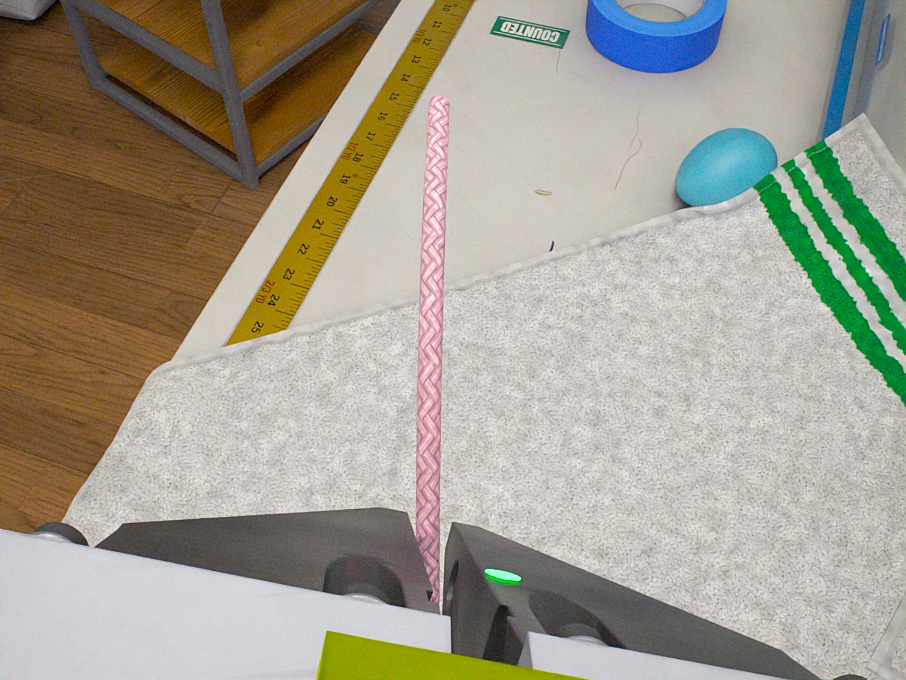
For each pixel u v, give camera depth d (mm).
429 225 147
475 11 920
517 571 123
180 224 1975
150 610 78
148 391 679
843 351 700
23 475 1657
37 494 1637
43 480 1652
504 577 115
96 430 1707
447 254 753
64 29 2322
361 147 818
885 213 682
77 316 1845
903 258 685
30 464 1669
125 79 2131
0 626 72
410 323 712
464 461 649
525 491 637
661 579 604
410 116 840
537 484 640
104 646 73
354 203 783
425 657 62
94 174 2053
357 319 713
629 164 808
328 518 131
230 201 2010
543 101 851
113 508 626
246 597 82
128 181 2041
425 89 859
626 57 867
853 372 690
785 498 635
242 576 91
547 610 110
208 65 1859
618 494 636
